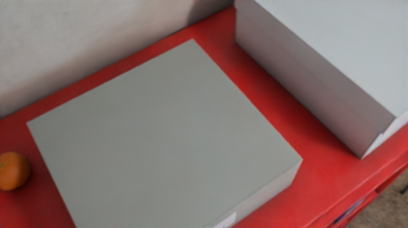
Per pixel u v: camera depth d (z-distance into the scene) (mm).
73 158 547
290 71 685
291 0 649
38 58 671
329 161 644
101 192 517
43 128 577
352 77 554
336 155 650
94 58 750
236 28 768
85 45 712
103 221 495
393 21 616
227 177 526
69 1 625
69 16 646
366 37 598
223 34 816
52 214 605
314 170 636
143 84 619
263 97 722
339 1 645
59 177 531
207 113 584
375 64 567
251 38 739
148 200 510
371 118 561
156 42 809
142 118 582
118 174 532
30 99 729
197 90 609
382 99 531
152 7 743
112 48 759
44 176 642
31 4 590
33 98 731
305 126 684
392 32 603
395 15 624
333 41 594
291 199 609
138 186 521
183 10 800
